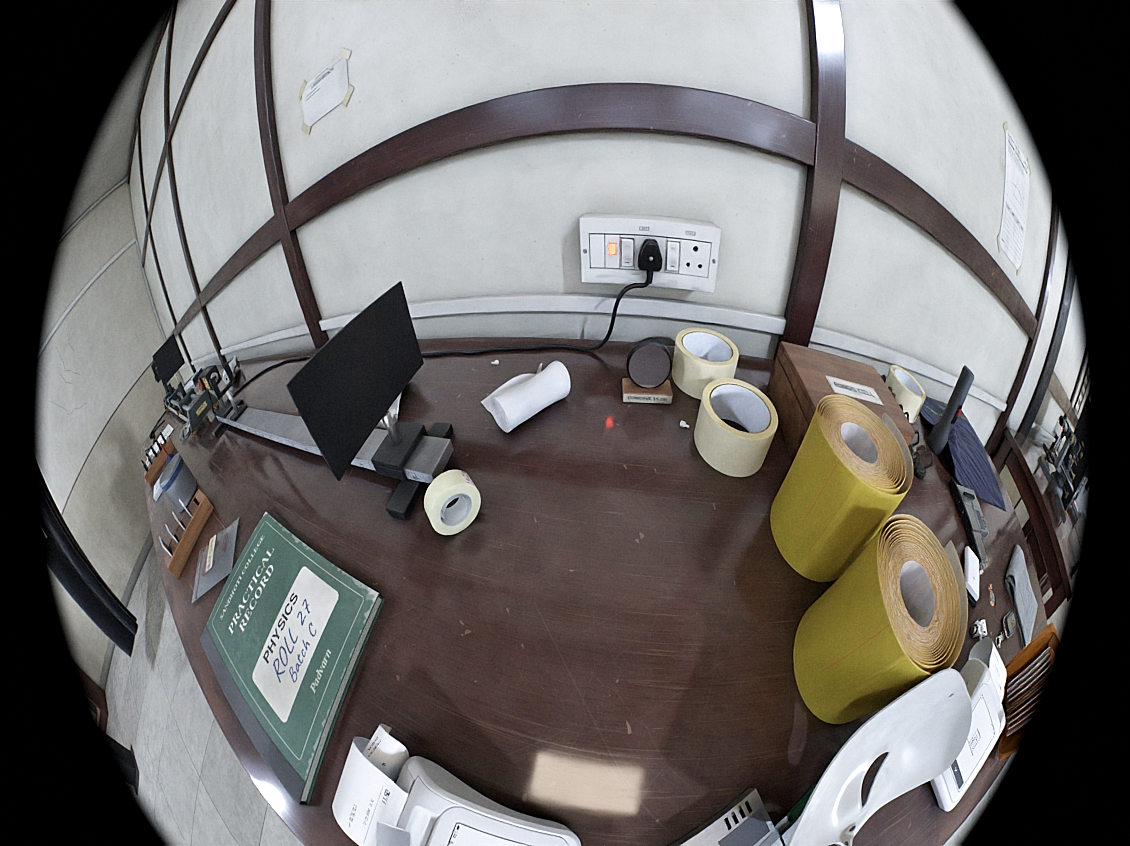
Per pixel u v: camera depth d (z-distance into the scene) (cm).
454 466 35.8
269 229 49.8
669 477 32.4
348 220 50.2
